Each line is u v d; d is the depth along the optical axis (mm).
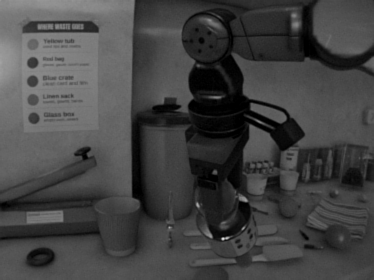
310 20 141
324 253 533
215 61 194
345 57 135
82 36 606
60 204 600
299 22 148
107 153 680
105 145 674
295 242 590
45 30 570
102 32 622
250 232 310
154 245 578
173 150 667
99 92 646
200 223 321
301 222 696
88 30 608
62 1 571
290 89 1056
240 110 211
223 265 508
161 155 666
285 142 193
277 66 1015
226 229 301
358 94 1229
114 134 678
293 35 153
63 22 582
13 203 608
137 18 798
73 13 587
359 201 831
